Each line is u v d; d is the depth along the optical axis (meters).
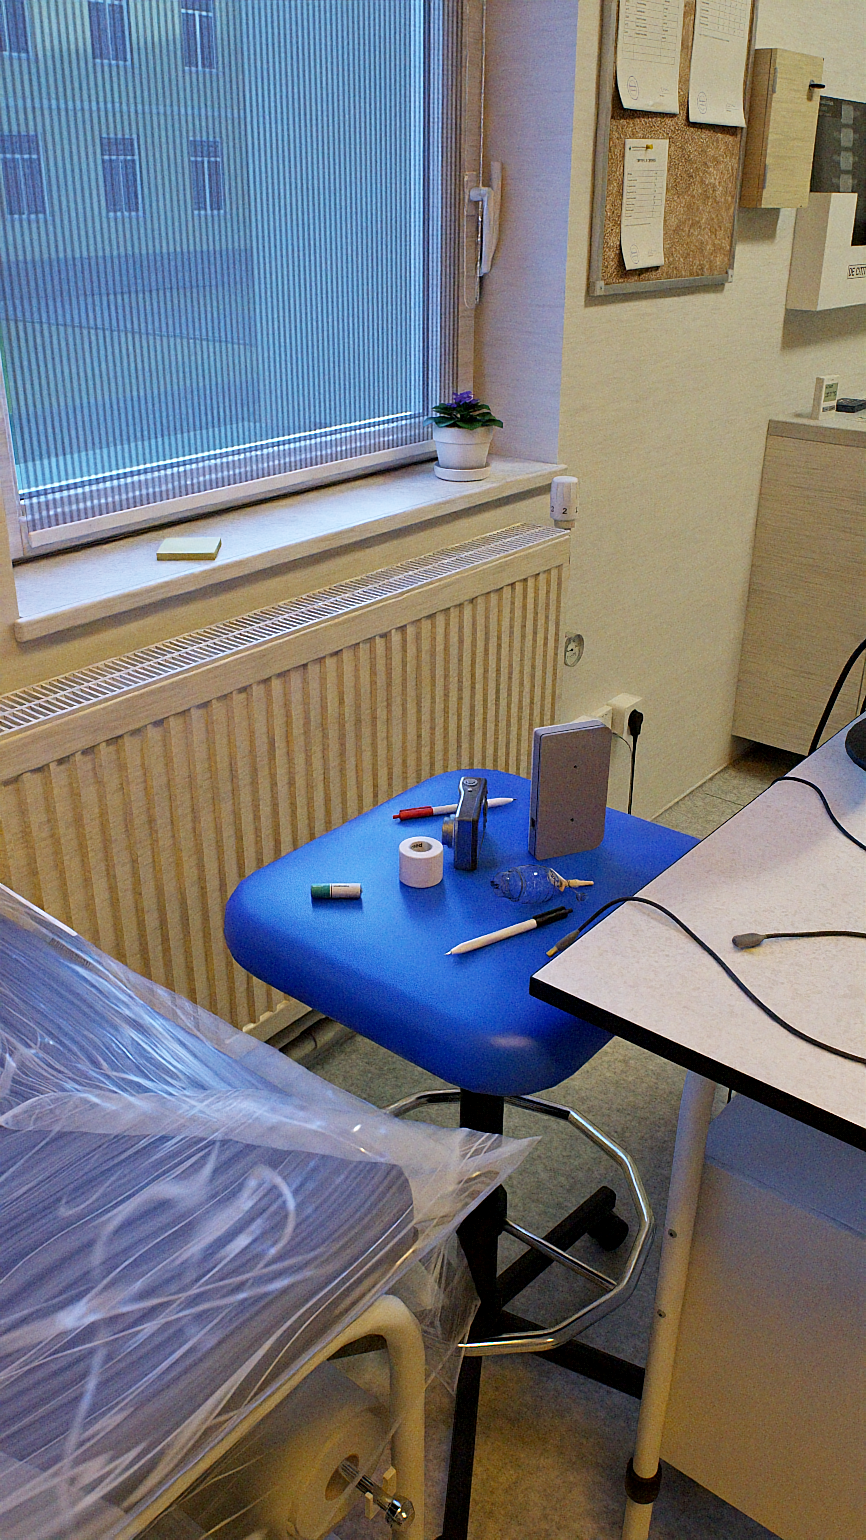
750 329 2.574
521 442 2.174
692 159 2.186
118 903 1.440
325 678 1.618
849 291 2.741
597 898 1.175
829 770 1.284
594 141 1.962
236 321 1.694
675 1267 1.054
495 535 1.963
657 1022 0.895
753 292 2.538
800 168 2.421
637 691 2.634
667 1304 1.075
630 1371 1.422
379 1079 2.056
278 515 1.801
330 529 1.728
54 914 1.375
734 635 2.957
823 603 2.834
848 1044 0.872
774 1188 0.993
